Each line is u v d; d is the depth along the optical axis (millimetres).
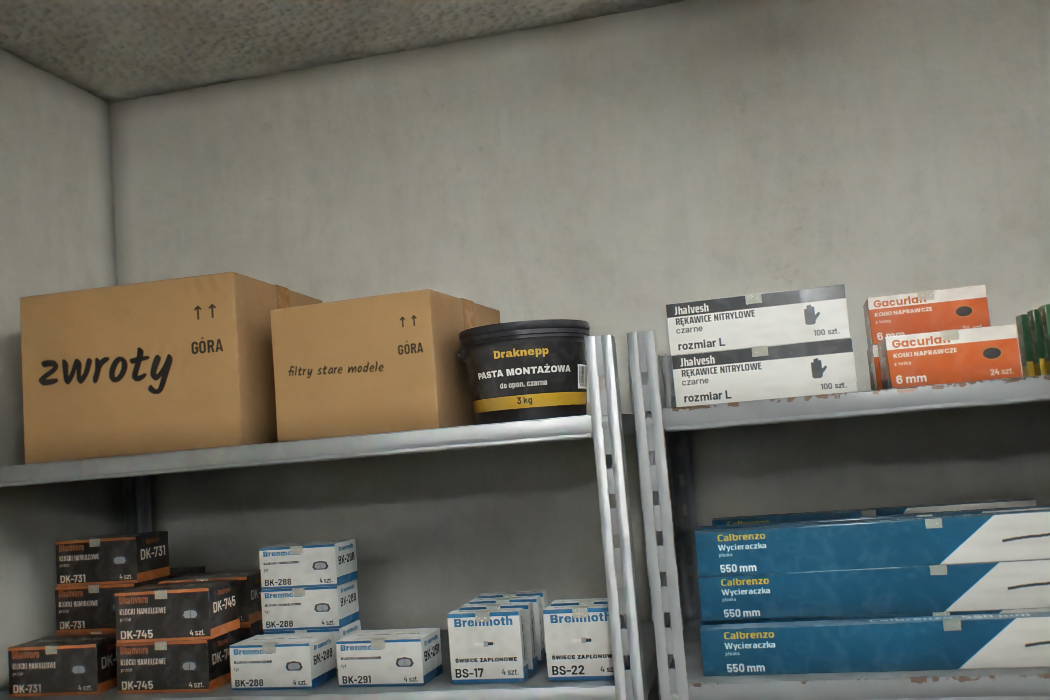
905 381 1226
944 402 1185
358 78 1884
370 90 1876
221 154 1937
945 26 1651
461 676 1326
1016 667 1176
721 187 1714
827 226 1669
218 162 1937
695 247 1716
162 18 1655
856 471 1629
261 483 1865
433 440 1325
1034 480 1568
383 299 1432
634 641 1241
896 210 1646
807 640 1231
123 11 1619
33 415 1524
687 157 1731
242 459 1385
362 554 1810
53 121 1832
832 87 1685
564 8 1743
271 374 1572
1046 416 1572
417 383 1407
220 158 1937
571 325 1380
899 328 1347
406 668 1340
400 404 1413
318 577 1483
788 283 1677
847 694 1185
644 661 1369
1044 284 1587
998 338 1205
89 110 1939
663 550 1242
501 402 1366
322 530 1831
